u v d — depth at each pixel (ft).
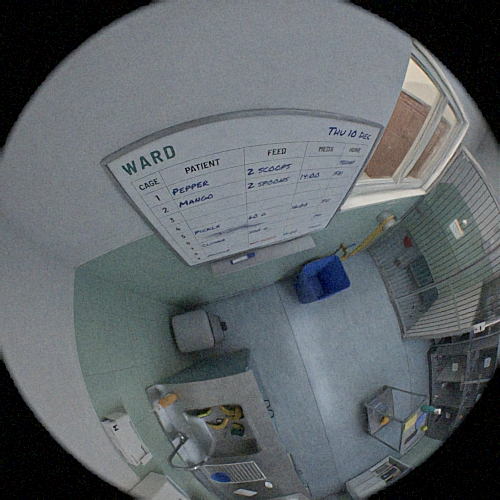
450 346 2.731
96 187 0.863
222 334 5.018
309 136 1.095
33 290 0.605
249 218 1.944
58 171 0.514
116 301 2.286
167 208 1.369
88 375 0.972
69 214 0.869
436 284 3.033
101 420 0.643
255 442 1.940
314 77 0.629
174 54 0.337
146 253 1.930
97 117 0.443
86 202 0.906
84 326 1.329
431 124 0.945
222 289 4.653
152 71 0.385
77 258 1.370
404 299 5.456
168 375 2.885
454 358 2.560
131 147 0.731
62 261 1.215
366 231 4.180
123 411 1.120
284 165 1.346
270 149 1.153
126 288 2.640
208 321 3.822
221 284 4.175
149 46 0.213
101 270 1.825
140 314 2.930
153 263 2.209
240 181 1.387
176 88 0.555
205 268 2.966
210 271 3.168
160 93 0.542
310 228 2.706
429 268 5.590
